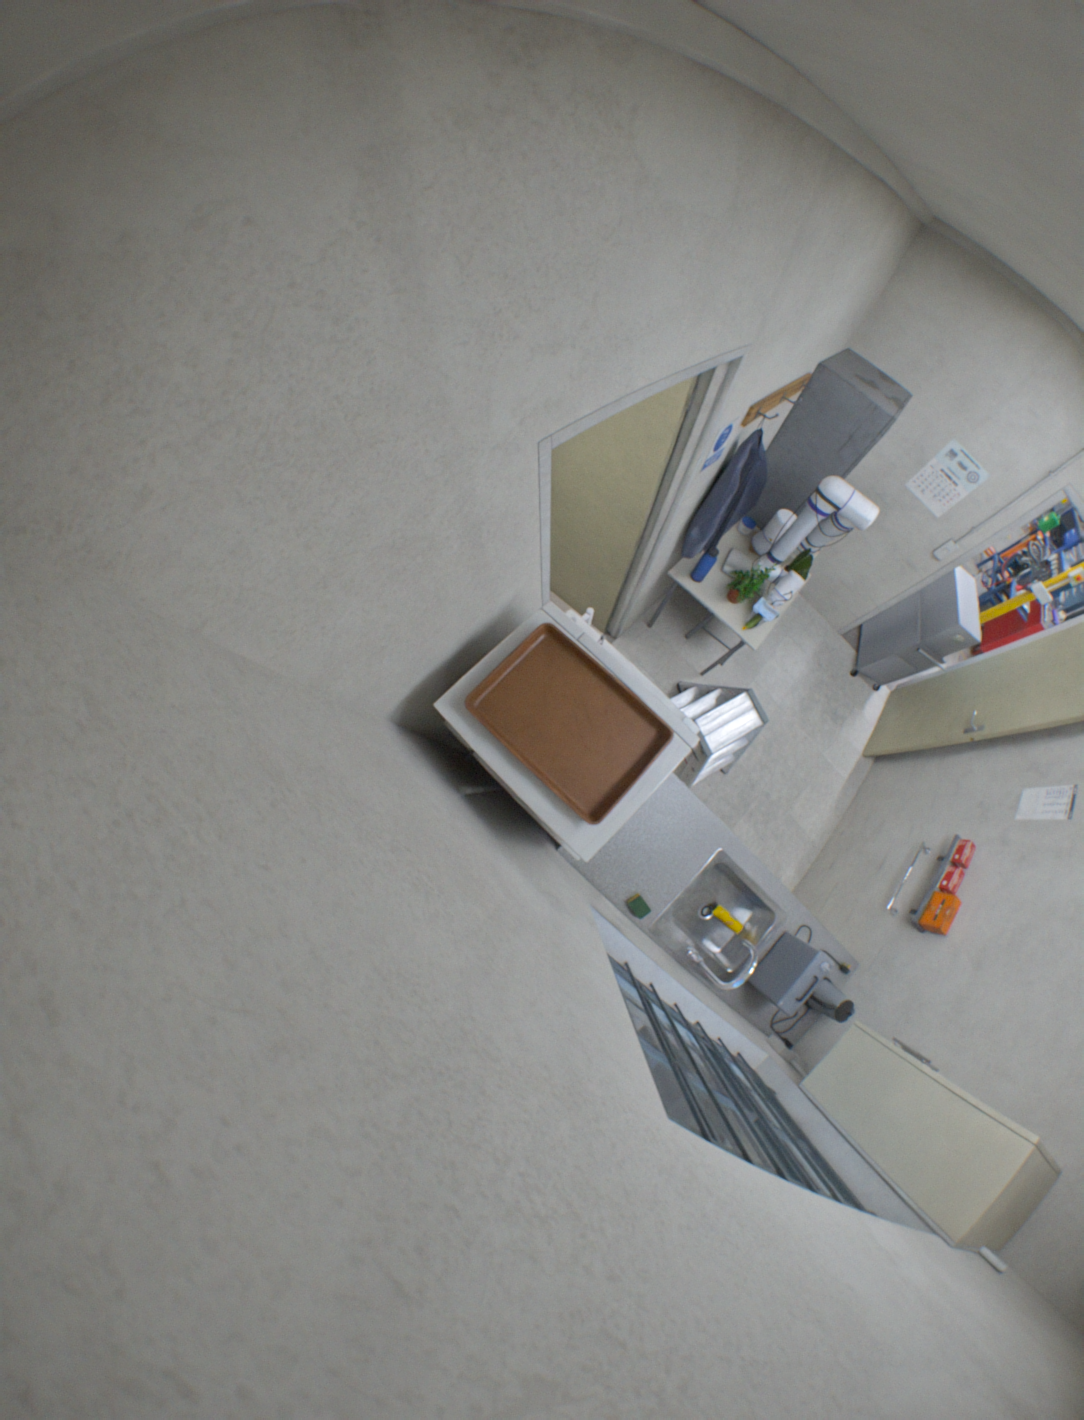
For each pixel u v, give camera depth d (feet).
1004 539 10.348
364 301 0.600
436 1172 0.298
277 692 1.301
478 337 0.919
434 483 1.367
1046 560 5.373
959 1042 1.950
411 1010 0.606
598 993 1.453
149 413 0.440
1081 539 7.519
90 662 0.457
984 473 3.270
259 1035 0.319
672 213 0.752
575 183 0.534
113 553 0.574
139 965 0.250
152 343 0.335
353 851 0.958
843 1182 1.083
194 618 0.928
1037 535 6.570
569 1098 0.652
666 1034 2.244
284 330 0.533
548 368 1.231
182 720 0.663
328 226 0.378
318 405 0.769
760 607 5.670
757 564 5.578
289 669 1.498
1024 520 3.078
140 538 0.619
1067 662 3.027
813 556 5.577
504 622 3.059
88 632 0.483
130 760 0.449
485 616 2.709
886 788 6.729
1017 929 2.247
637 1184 0.451
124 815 0.375
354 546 1.308
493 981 0.949
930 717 6.130
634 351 1.435
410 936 0.841
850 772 7.782
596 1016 1.212
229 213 0.228
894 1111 1.335
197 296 0.330
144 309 0.269
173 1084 0.176
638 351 1.451
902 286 2.220
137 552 0.634
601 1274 0.206
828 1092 1.953
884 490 5.122
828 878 6.436
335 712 1.784
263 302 0.442
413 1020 0.584
